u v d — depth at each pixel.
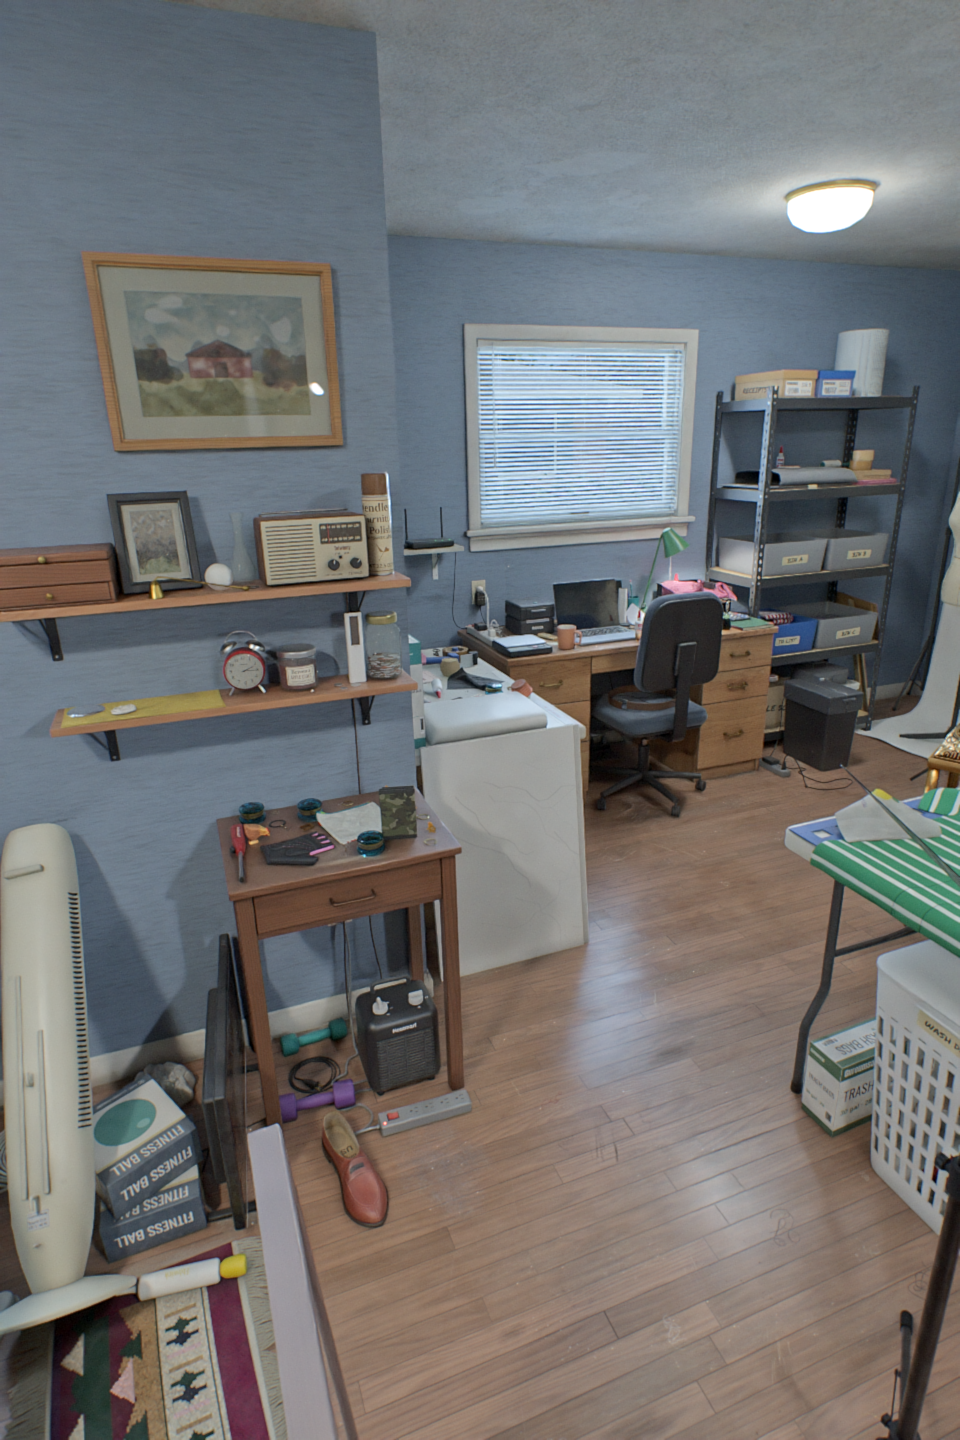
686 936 2.746
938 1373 1.456
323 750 2.127
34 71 1.516
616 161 2.518
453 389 3.608
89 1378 1.473
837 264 4.112
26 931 1.719
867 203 2.831
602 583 3.809
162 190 1.642
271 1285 0.700
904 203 3.066
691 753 3.942
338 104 1.707
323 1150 1.933
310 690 1.926
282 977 2.286
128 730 1.934
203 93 1.618
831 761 4.042
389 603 2.072
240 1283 1.636
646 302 3.810
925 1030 1.618
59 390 1.680
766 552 3.980
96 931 2.053
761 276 3.981
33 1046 1.625
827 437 4.406
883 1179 1.829
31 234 1.587
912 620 5.044
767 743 4.442
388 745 2.190
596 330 3.746
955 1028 1.528
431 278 3.437
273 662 2.010
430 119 2.154
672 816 3.617
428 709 2.614
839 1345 1.504
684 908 2.910
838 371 3.821
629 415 3.957
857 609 4.496
